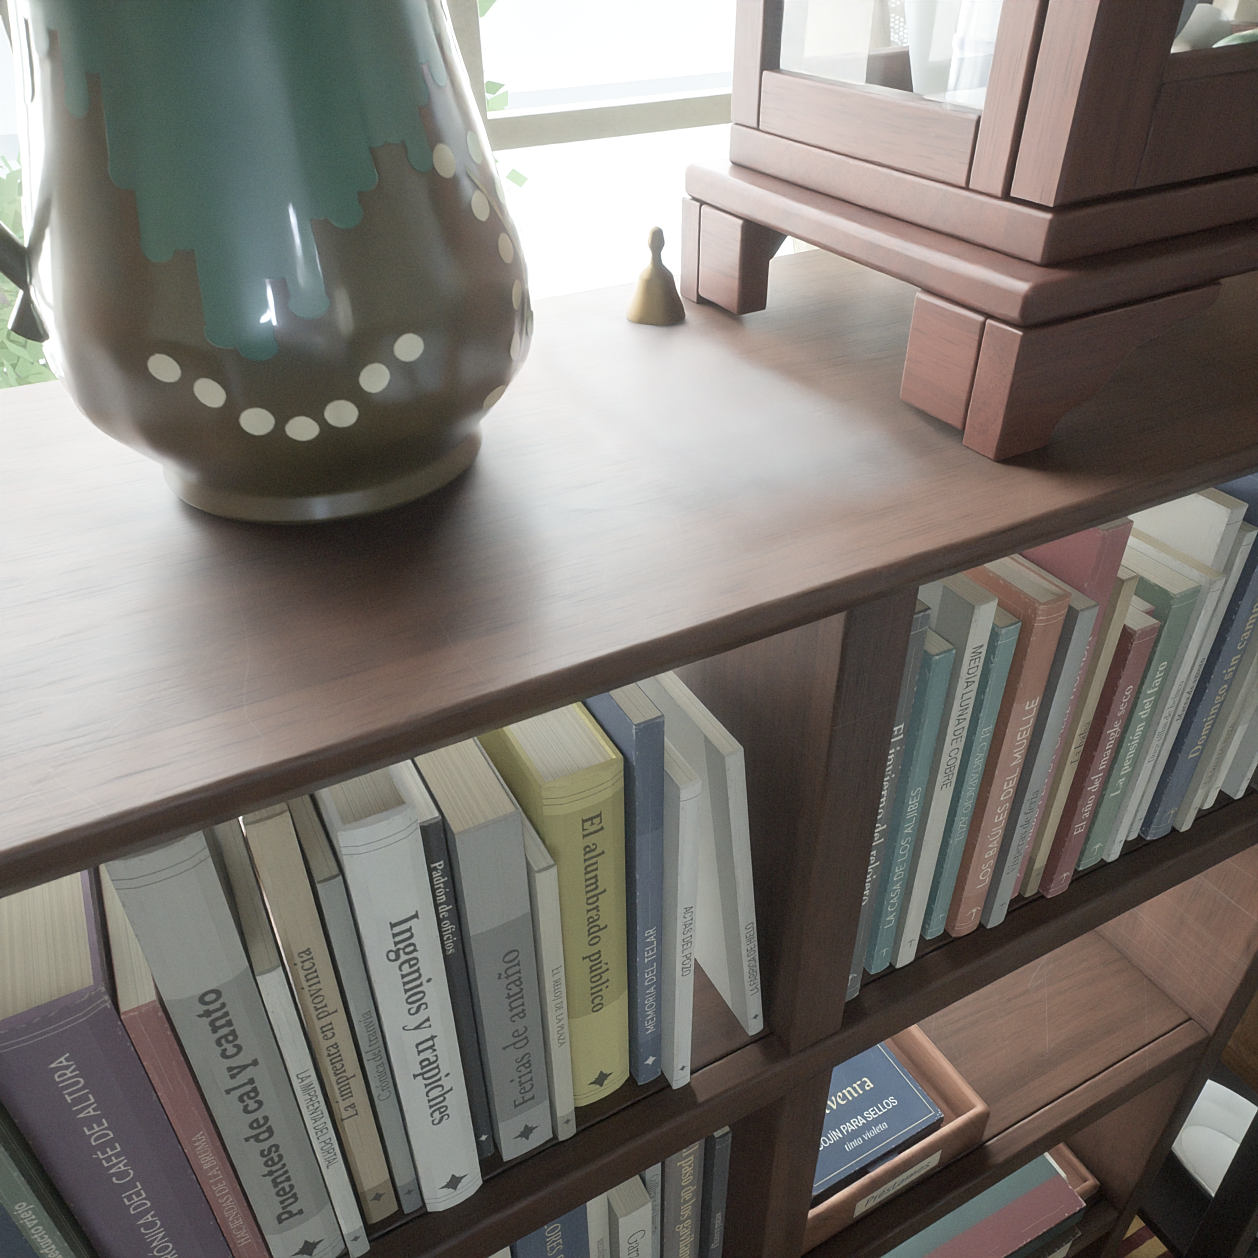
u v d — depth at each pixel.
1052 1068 0.758
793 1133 0.522
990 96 0.329
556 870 0.353
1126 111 0.314
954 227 0.357
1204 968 0.768
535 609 0.282
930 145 0.356
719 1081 0.467
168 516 0.326
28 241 0.283
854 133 0.386
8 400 0.400
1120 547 0.424
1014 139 0.327
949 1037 0.778
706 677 0.440
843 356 0.429
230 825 0.358
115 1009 0.310
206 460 0.289
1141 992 0.809
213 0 0.238
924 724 0.419
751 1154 0.558
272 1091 0.343
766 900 0.450
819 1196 0.668
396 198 0.267
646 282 0.456
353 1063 0.364
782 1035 0.476
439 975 0.350
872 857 0.442
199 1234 0.378
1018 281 0.322
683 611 0.280
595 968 0.409
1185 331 0.446
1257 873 0.704
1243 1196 0.944
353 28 0.252
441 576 0.296
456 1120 0.396
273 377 0.269
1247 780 0.599
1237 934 0.733
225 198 0.251
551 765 0.359
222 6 0.238
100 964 0.308
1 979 0.307
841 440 0.365
